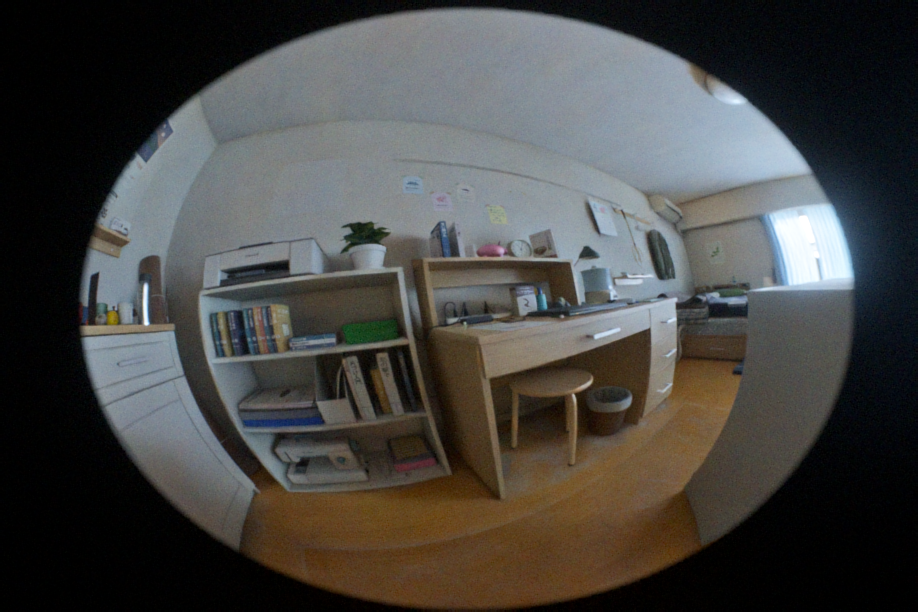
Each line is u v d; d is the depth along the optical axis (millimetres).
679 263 2273
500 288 1129
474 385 509
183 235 493
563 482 515
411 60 342
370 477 599
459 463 734
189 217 494
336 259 849
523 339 491
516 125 1093
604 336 604
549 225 1292
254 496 273
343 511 365
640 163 1419
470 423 590
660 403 880
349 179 858
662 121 656
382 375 626
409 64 378
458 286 1011
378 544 222
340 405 564
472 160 1120
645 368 758
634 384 805
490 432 470
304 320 763
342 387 728
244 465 403
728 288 1925
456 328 669
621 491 373
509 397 1122
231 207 618
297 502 344
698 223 2069
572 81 502
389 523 341
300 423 508
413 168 982
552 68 402
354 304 843
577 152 1422
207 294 404
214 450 269
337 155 821
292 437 673
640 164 1438
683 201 2112
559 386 666
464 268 988
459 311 1043
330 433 749
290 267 512
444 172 1048
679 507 168
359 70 344
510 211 1187
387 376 631
